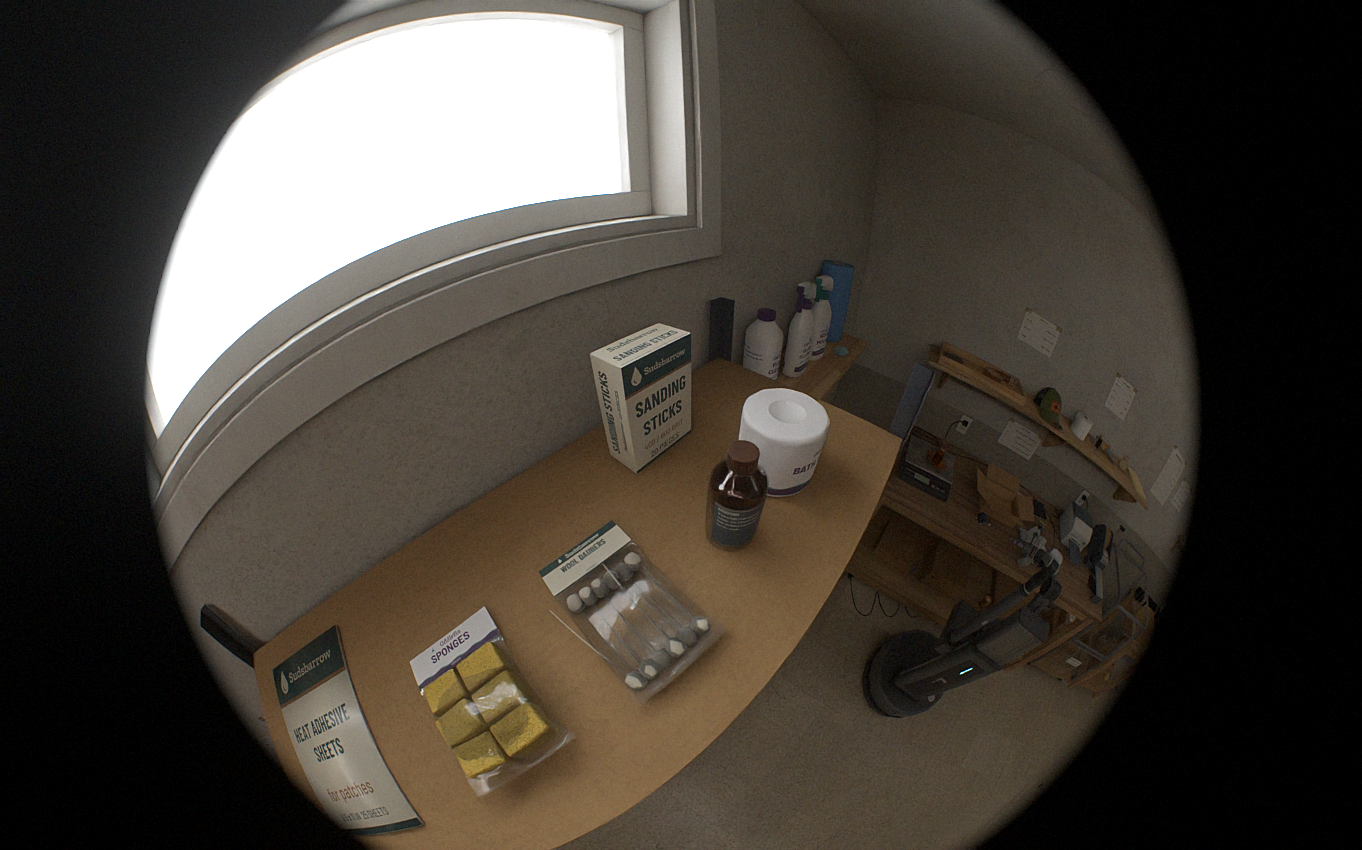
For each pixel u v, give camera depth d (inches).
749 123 18.79
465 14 4.41
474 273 12.07
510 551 13.59
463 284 11.51
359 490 10.94
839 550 13.10
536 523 14.98
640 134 17.11
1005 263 34.01
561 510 15.67
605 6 8.62
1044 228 23.28
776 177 24.29
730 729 44.73
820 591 11.64
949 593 52.49
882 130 37.74
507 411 16.51
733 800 30.72
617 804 5.12
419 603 10.65
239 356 5.05
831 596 67.28
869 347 66.23
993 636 21.81
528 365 16.38
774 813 26.47
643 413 15.91
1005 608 21.50
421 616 10.15
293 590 7.45
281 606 6.42
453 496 15.63
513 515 15.32
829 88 23.16
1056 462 36.38
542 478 17.43
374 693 6.23
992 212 31.08
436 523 15.21
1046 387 33.60
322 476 9.08
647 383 15.22
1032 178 19.76
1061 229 19.92
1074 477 32.18
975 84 12.39
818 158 27.96
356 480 10.70
